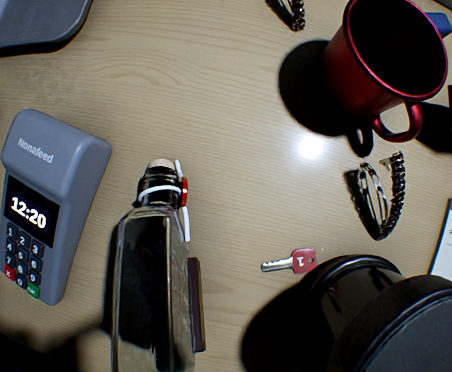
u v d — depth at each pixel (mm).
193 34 214
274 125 215
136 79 214
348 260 193
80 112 213
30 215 176
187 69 214
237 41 214
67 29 210
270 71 215
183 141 214
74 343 215
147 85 214
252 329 216
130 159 214
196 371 216
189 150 215
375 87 147
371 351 100
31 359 1136
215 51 214
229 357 216
